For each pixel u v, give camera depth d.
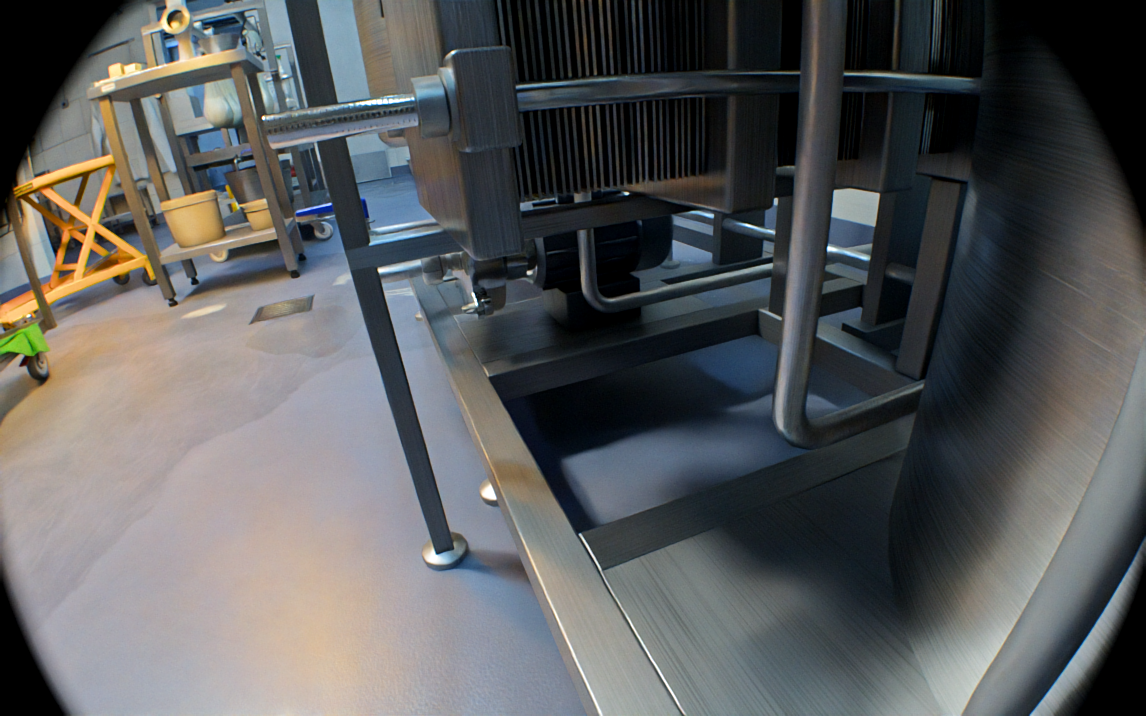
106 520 0.772
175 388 1.214
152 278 2.316
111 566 0.677
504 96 0.289
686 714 0.318
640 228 0.844
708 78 0.341
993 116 0.247
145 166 4.750
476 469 0.818
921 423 0.364
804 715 0.307
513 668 0.516
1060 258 0.195
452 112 0.286
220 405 1.105
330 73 0.392
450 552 0.647
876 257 0.760
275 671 0.526
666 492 0.730
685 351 0.884
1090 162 0.167
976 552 0.264
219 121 2.640
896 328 0.807
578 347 0.828
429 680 0.510
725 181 0.403
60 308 2.262
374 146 5.597
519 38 0.332
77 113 4.323
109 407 1.159
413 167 0.584
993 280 0.250
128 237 4.562
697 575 0.415
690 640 0.364
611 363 0.839
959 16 0.442
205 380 1.237
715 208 0.425
